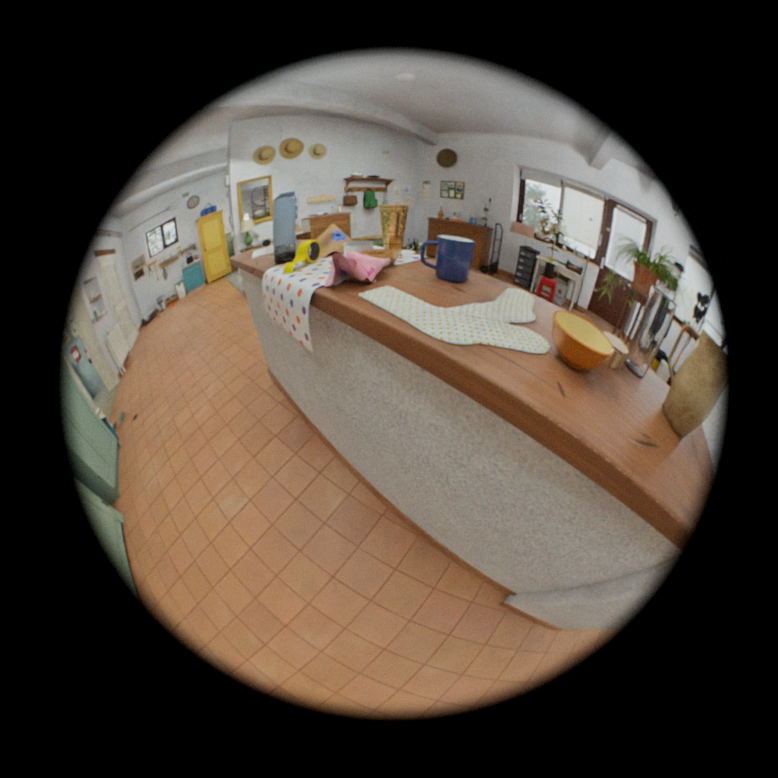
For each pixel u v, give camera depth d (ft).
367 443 2.545
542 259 9.427
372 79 2.570
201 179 8.164
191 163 4.390
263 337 4.216
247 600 1.880
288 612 1.918
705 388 0.284
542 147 5.602
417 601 2.261
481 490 1.437
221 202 11.267
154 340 7.912
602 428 0.608
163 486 2.941
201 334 7.642
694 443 0.407
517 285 11.659
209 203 10.133
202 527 2.629
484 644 1.519
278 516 3.153
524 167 7.601
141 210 5.265
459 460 1.457
